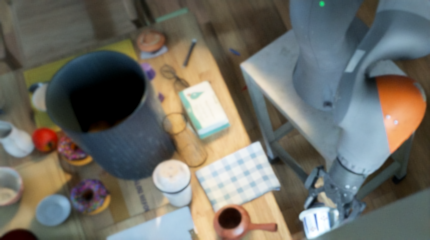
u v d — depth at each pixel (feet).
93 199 5.289
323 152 5.701
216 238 5.344
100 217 5.387
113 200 5.444
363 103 3.430
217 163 5.549
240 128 5.726
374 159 3.677
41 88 5.679
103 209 5.413
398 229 0.535
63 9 6.906
